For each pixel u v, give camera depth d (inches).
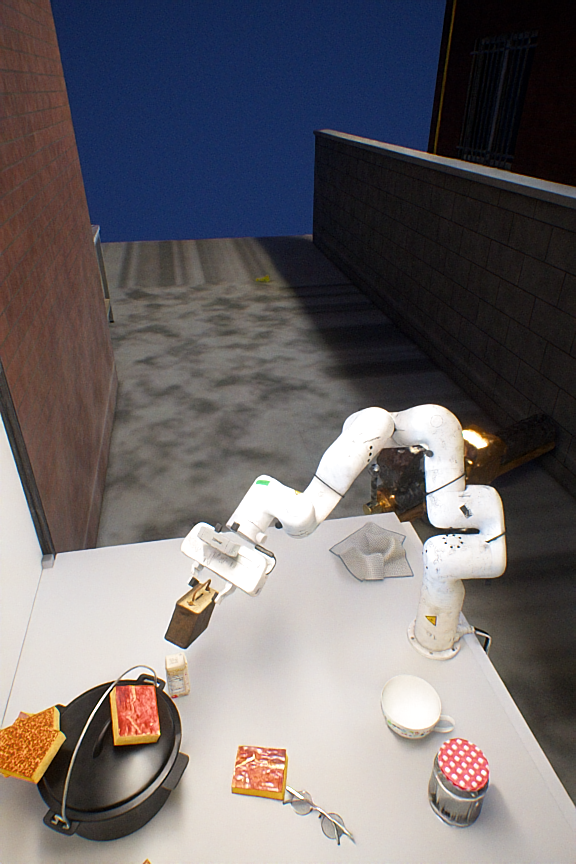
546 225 121.04
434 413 47.42
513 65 230.37
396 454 98.99
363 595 59.29
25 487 58.42
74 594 59.59
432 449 48.68
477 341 153.24
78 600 58.89
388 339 197.66
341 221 265.05
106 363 146.81
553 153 211.26
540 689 82.53
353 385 166.92
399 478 97.57
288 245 317.52
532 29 218.51
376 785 43.34
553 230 118.99
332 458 46.54
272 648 53.72
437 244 171.06
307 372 174.74
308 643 54.19
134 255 298.43
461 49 267.84
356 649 53.62
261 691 49.94
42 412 78.79
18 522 56.17
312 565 63.03
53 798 38.55
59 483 84.39
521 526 112.88
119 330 205.57
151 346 192.74
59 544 81.00
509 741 46.26
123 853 39.71
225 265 281.70
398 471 97.57
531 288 127.96
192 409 154.56
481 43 251.28
